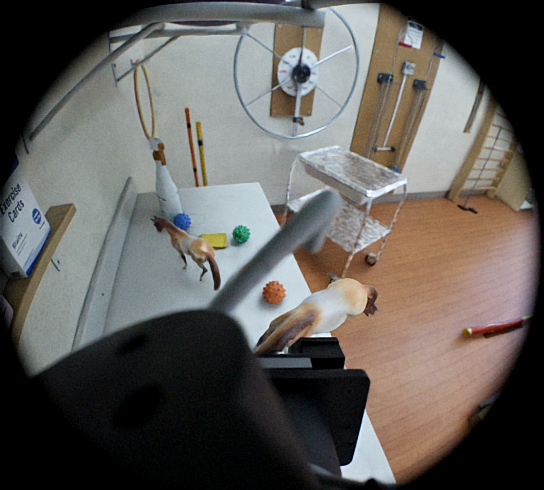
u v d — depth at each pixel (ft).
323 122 6.245
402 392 3.983
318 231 0.219
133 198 2.901
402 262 6.477
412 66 5.494
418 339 4.771
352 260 6.438
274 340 0.731
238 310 1.898
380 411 3.753
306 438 0.300
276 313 1.896
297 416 0.333
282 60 4.802
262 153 6.426
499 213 9.015
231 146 6.087
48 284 1.220
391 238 7.240
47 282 1.213
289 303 1.971
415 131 7.003
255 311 1.899
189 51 4.462
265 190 7.230
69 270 1.462
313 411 0.360
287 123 6.040
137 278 2.076
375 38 4.979
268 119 5.856
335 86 5.663
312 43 4.834
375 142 6.750
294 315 0.860
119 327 1.720
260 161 6.567
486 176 9.385
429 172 8.403
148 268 2.170
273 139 6.239
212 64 4.743
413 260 6.559
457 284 5.952
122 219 2.436
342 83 5.646
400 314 5.225
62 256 1.401
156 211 2.837
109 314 1.792
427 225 7.894
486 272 6.335
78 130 1.717
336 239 5.111
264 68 5.044
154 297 1.942
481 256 6.853
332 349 0.480
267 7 0.985
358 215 5.840
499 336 4.779
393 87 5.908
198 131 3.859
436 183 8.887
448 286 5.890
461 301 5.536
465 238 7.493
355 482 0.184
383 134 6.833
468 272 6.304
